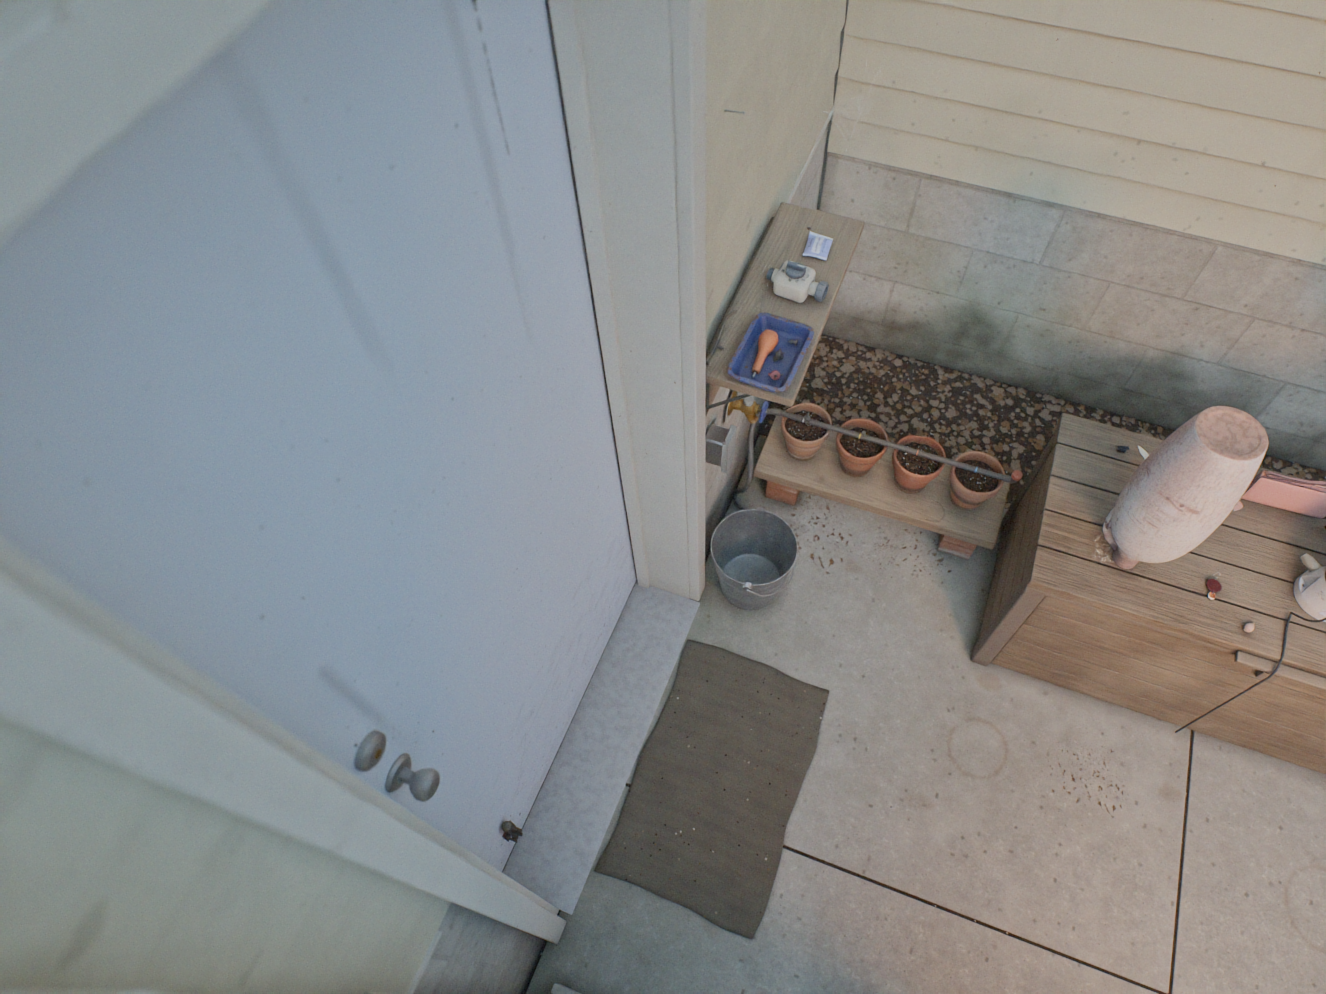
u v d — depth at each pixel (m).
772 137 1.765
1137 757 2.249
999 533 2.612
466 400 1.198
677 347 1.559
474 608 1.451
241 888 0.736
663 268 1.401
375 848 0.893
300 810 0.725
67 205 0.572
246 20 0.433
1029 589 1.954
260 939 0.796
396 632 1.211
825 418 2.494
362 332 0.925
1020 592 2.025
